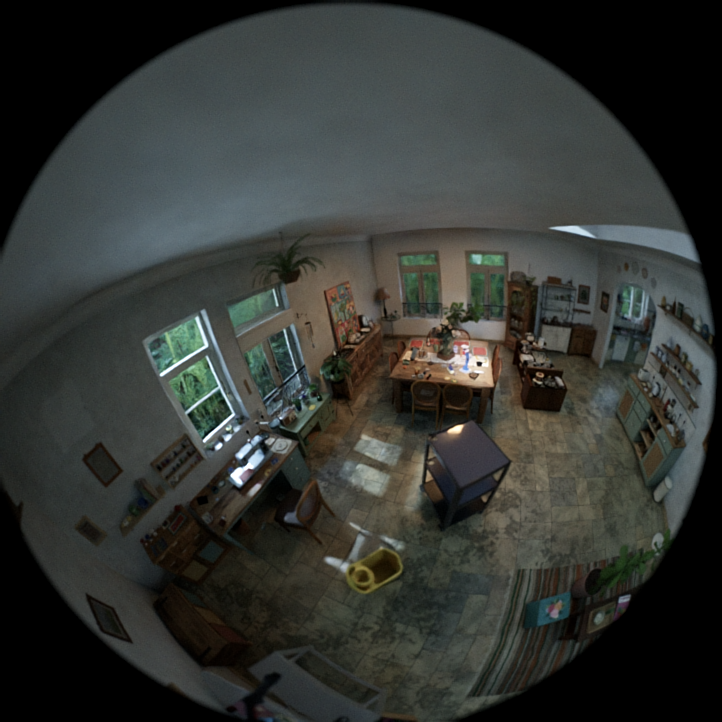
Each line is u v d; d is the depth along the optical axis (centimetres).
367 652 91.4
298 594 157.6
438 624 106.3
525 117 19.2
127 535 113.4
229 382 265.8
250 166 52.6
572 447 225.5
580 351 402.2
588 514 130.7
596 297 338.6
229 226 126.4
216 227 115.8
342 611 138.1
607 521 102.8
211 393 249.6
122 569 87.3
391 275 615.1
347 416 418.3
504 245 429.6
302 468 287.5
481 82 12.7
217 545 186.3
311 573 181.3
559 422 275.8
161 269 152.3
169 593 99.8
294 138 42.0
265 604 143.4
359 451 339.7
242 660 69.5
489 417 339.4
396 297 643.0
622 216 47.8
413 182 103.0
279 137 39.3
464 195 129.5
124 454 135.4
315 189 99.4
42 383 59.1
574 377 353.4
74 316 85.4
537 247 384.6
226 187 62.8
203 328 229.7
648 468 91.6
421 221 320.8
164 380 192.0
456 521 192.6
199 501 193.9
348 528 230.3
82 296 78.1
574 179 42.4
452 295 565.1
